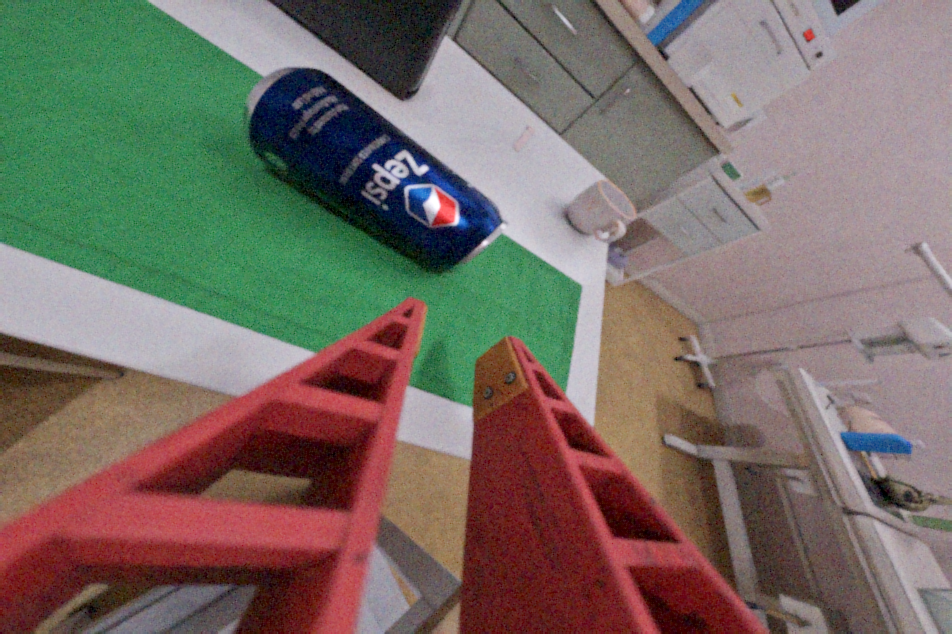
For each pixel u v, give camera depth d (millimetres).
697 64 863
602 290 302
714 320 2512
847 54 1036
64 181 106
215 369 107
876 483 1090
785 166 1382
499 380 64
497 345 75
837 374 1718
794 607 959
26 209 97
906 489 1045
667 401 1729
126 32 142
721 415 2006
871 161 1290
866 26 973
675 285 2247
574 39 861
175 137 133
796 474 1105
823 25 861
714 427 1918
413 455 822
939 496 1010
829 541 1362
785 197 1503
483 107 336
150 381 603
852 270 1785
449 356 163
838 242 1649
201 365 105
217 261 121
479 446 57
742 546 1241
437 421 144
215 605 432
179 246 116
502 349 71
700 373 2175
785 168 1389
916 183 1323
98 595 469
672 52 945
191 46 159
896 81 1065
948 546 1152
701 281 2149
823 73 1090
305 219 151
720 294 2222
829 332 1876
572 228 327
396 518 735
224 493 592
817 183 1414
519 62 938
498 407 60
